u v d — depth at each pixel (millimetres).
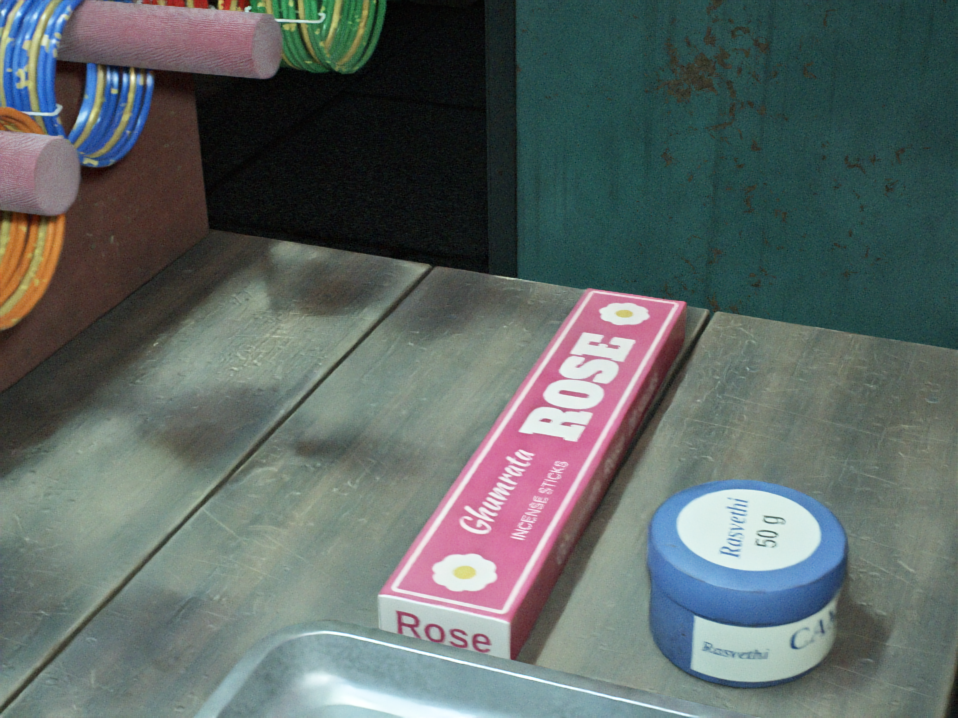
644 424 656
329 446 640
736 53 1692
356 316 737
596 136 1797
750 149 1736
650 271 1850
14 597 557
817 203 1735
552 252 1887
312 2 632
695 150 1760
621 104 1768
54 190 444
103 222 725
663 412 659
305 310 744
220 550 580
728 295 1826
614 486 612
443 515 561
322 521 595
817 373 685
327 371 695
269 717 492
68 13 552
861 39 1636
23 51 551
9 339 676
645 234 1830
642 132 1774
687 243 1816
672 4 1694
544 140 1824
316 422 656
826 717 498
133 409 668
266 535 587
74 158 450
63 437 649
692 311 736
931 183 1677
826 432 643
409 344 713
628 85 1755
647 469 622
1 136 444
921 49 1618
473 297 752
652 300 702
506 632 511
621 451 622
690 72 1721
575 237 1866
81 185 705
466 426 652
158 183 762
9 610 551
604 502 603
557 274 1898
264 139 2974
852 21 1631
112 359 706
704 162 1763
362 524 592
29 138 441
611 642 531
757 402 665
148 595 557
